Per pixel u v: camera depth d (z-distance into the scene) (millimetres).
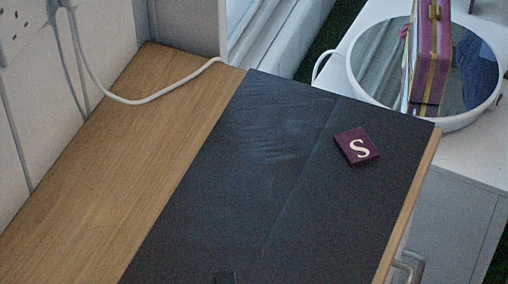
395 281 1418
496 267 1826
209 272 1040
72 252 1058
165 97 1222
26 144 1068
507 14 1865
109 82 1229
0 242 1067
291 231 1078
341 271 1042
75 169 1139
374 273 1040
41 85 1059
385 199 1110
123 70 1260
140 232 1077
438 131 1184
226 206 1101
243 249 1061
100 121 1193
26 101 1038
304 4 1994
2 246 1063
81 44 1067
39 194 1113
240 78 1246
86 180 1128
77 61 1131
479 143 1437
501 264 1834
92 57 1159
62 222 1086
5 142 1022
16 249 1060
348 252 1059
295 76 2180
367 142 1158
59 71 1089
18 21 952
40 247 1062
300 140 1171
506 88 1516
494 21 1851
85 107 1184
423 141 1171
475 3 1887
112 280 1034
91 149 1161
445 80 1372
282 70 2070
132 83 1239
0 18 919
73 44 1109
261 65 1869
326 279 1034
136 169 1140
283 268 1044
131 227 1082
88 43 1137
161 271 1040
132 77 1246
